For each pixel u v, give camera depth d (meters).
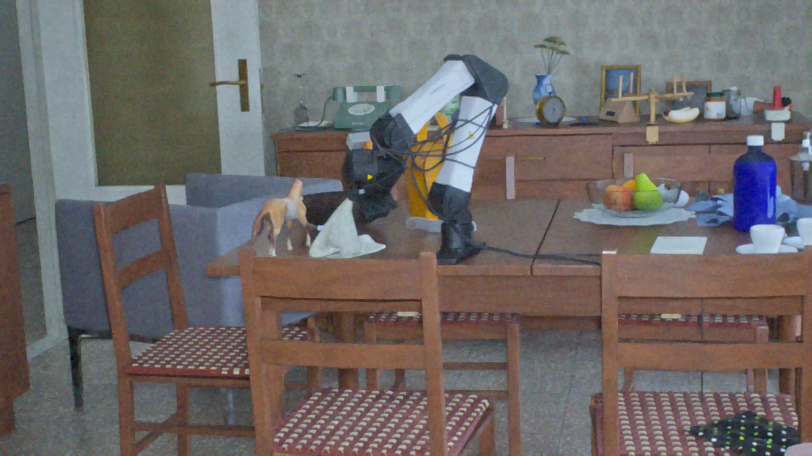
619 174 4.364
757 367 2.208
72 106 4.959
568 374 4.376
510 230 2.920
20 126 8.192
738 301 2.514
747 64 4.668
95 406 4.226
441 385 2.294
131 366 3.030
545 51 4.799
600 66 4.770
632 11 4.711
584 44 4.767
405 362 2.290
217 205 4.443
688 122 4.389
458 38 4.853
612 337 2.240
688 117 4.374
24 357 3.986
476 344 4.812
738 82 4.686
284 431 2.513
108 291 3.010
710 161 3.556
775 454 2.268
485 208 3.253
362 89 4.755
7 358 3.875
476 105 2.598
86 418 4.102
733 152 4.277
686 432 2.413
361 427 2.516
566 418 3.913
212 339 3.244
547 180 4.425
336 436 2.464
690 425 2.450
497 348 4.744
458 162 2.599
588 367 4.451
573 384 4.259
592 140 4.360
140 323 3.949
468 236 2.634
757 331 3.190
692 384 4.209
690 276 2.181
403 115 2.512
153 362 3.057
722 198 3.134
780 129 4.213
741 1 4.632
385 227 3.027
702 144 4.734
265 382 2.390
